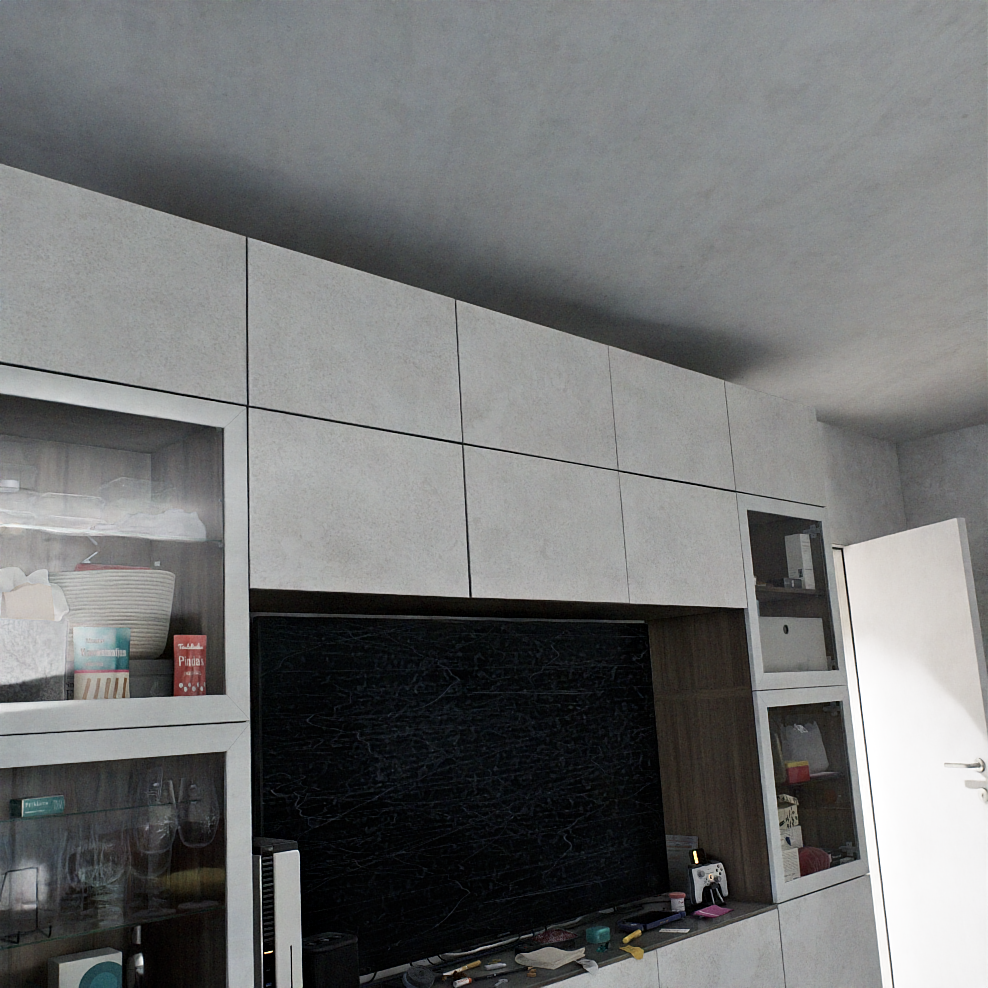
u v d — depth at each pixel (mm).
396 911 2493
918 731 4226
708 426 3327
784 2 1813
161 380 2016
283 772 2351
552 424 2799
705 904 3145
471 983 2434
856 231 2759
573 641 3104
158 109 2029
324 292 2337
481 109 2095
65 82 1924
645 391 3122
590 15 1821
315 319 2305
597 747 3093
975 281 3154
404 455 2414
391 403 2415
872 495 4988
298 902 2124
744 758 3253
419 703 2658
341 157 2248
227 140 2154
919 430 5023
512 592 2577
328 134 2154
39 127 2064
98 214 1986
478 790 2741
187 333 2075
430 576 2402
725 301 3210
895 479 5199
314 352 2287
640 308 3230
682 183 2448
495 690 2849
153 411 1992
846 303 3282
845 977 3306
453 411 2550
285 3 1745
